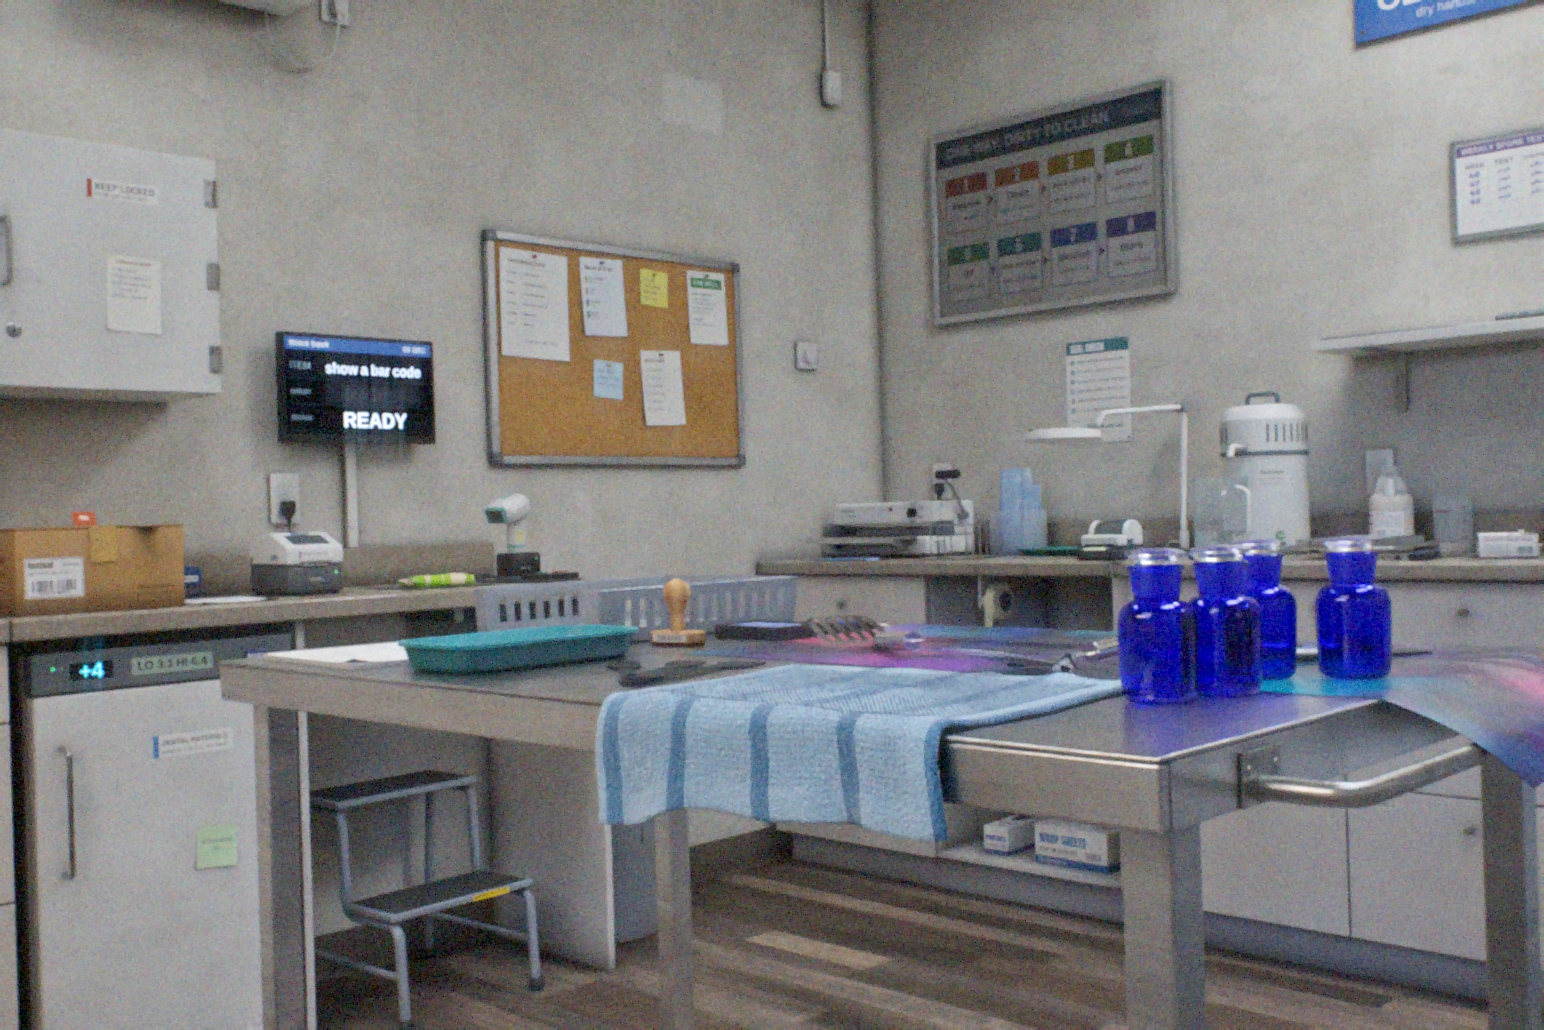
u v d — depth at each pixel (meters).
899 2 4.836
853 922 3.822
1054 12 4.423
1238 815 3.390
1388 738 1.088
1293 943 3.377
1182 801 0.878
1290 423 3.694
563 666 1.513
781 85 4.627
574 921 3.565
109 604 2.708
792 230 4.647
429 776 3.501
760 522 4.518
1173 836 0.893
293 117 3.462
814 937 3.697
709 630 1.873
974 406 4.658
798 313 4.658
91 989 2.622
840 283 4.801
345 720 3.522
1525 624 2.952
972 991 3.246
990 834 4.025
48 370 2.826
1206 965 3.378
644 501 4.194
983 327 4.628
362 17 3.596
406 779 3.459
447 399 3.742
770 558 4.546
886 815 0.993
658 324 4.227
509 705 1.308
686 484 4.308
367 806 3.558
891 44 4.863
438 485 3.717
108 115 3.161
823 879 4.281
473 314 3.802
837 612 4.299
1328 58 3.844
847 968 3.437
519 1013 3.192
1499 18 3.551
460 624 3.695
